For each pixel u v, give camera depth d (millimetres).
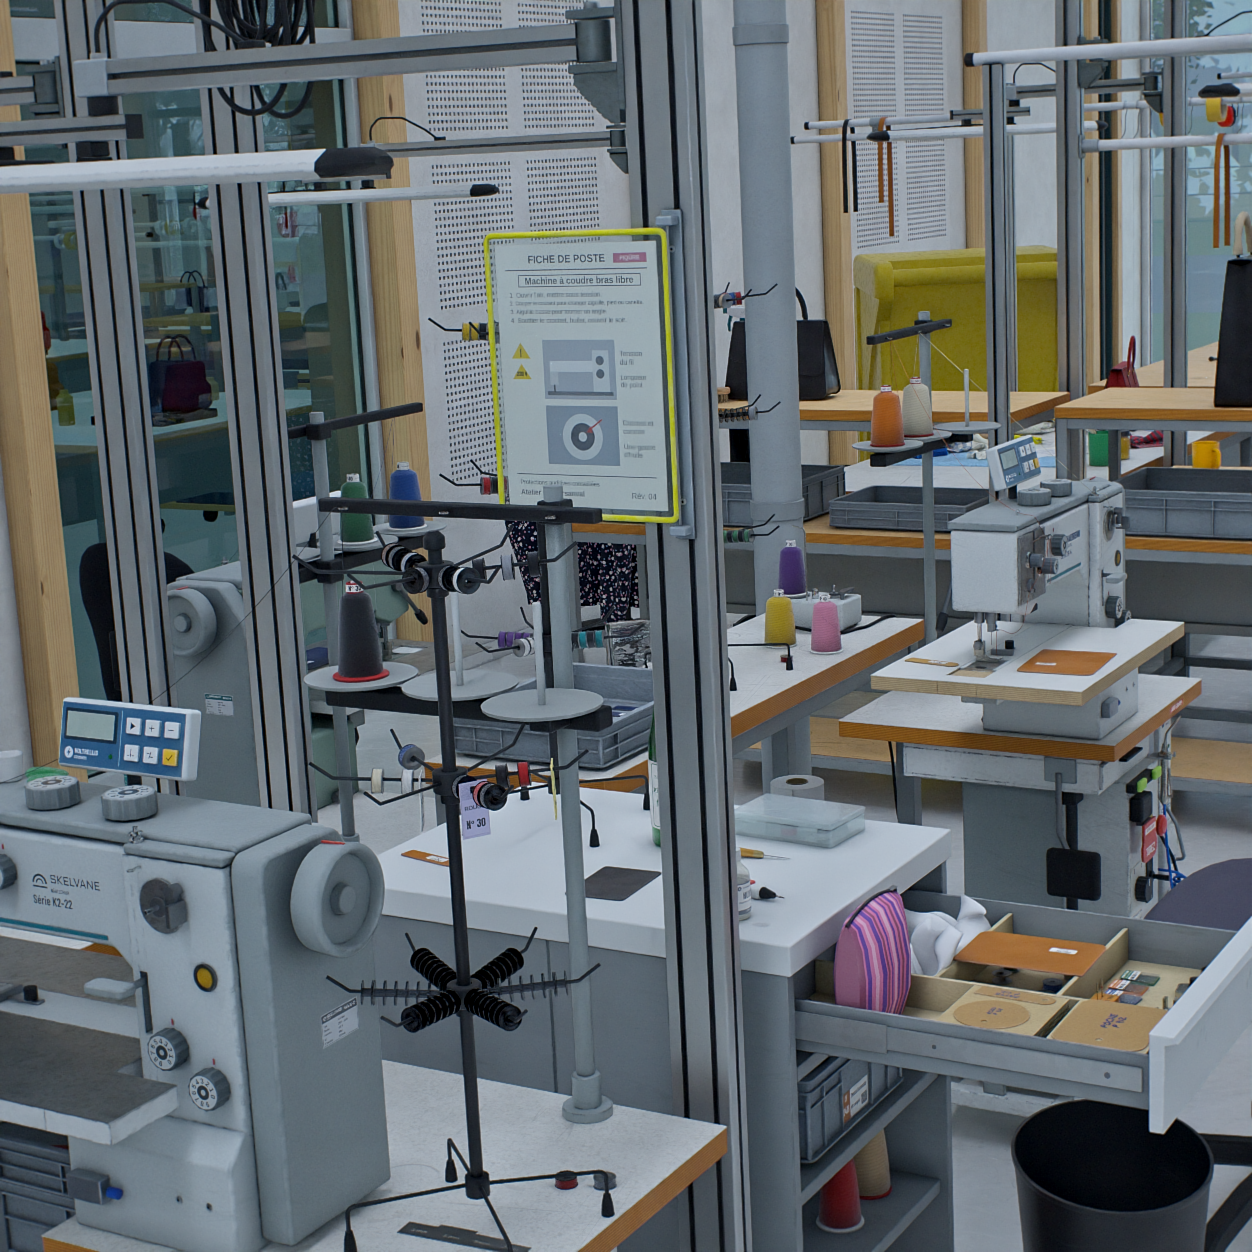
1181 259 6929
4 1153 3226
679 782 2614
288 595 3384
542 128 8304
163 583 3500
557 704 2467
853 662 4409
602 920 2840
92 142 2804
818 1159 2915
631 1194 2441
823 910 2829
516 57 2517
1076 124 6044
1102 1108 3351
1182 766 5920
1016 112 7313
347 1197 2406
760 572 4953
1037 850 4251
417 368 7562
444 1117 2662
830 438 10573
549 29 2492
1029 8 12453
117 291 3384
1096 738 4080
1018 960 2888
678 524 2540
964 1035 2656
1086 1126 3355
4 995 2570
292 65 2660
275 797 3465
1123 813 4216
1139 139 5989
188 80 2714
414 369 7548
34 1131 3381
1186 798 6120
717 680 2572
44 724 6224
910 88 11136
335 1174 2385
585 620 8766
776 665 4352
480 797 2182
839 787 6389
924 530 4546
